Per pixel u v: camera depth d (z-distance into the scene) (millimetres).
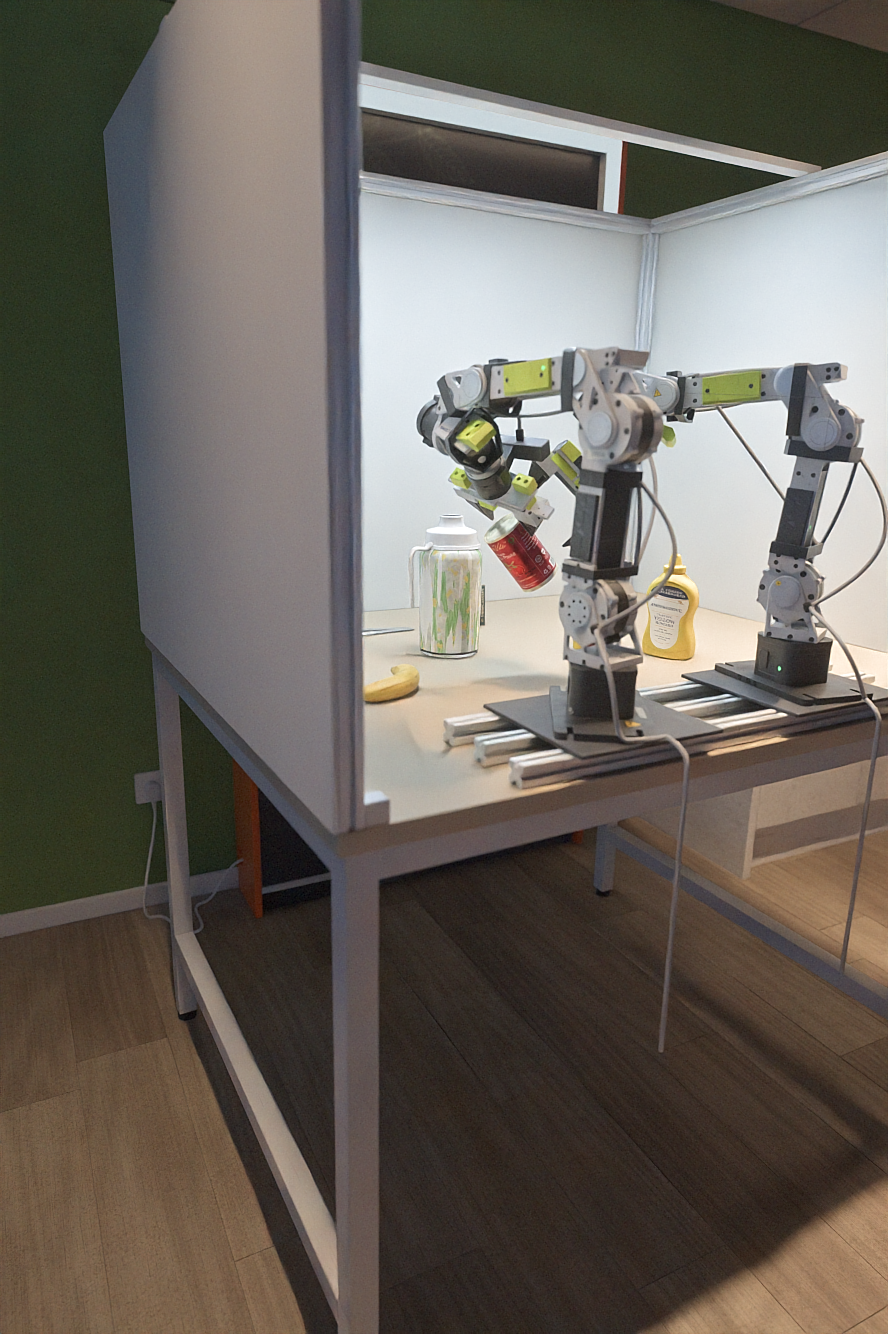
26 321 1998
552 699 1222
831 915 2471
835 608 1808
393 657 1616
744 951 2291
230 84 928
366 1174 1049
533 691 1420
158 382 1388
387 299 1867
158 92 1189
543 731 1121
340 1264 1099
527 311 2033
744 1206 1537
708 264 2002
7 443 2038
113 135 1476
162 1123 1694
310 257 790
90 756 2292
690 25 2565
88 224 2007
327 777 901
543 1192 1556
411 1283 1388
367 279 1836
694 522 2125
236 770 2430
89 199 1997
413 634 1800
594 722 1128
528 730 1135
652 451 1076
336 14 723
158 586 1571
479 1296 1369
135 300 1471
